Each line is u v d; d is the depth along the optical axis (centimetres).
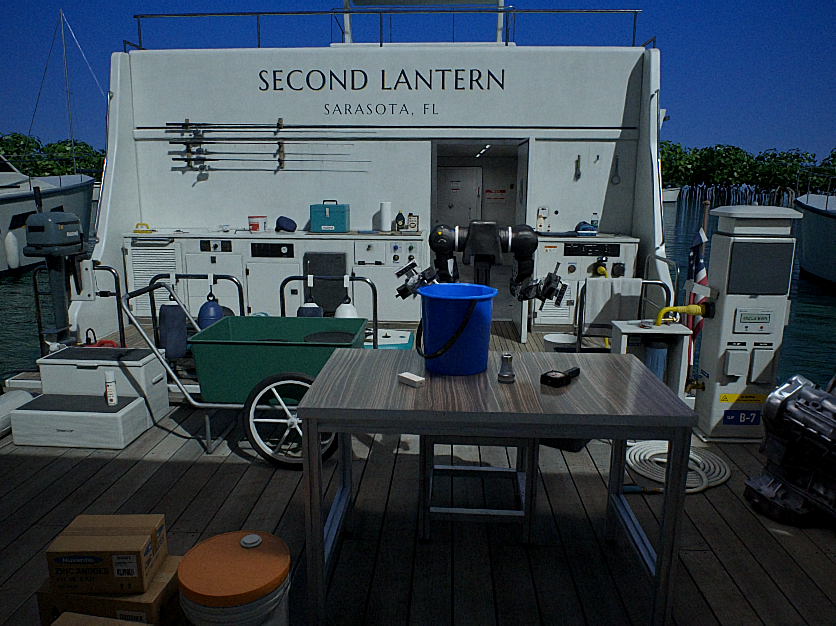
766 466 257.2
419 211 604.5
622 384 191.8
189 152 603.5
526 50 571.8
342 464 235.2
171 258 569.7
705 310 328.6
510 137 582.9
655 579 180.8
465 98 581.7
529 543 234.2
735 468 300.8
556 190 593.2
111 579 159.1
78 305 520.0
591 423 167.5
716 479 285.8
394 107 586.6
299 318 344.1
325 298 566.6
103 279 554.9
